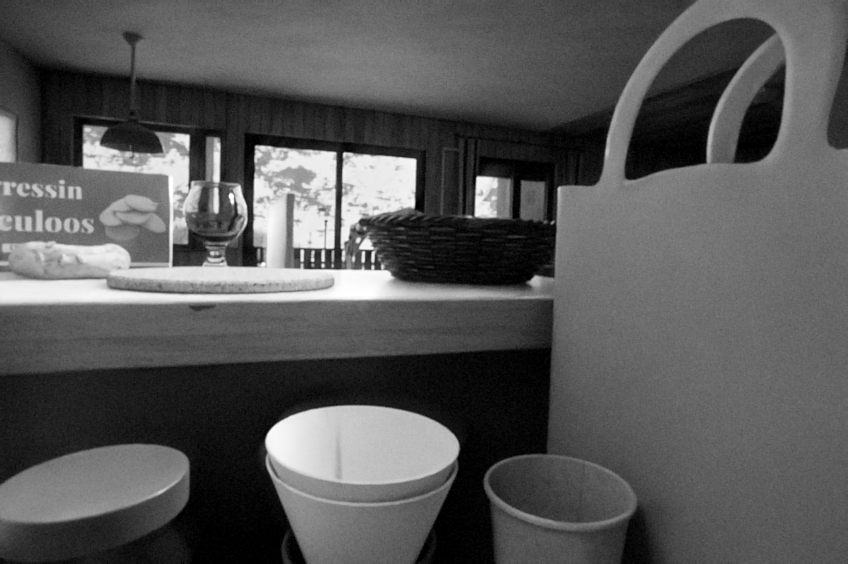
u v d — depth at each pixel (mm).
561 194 408
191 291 365
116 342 321
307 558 279
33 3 2895
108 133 3200
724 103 391
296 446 324
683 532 291
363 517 247
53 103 4087
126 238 548
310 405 383
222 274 433
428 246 515
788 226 237
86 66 3947
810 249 227
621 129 356
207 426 357
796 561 233
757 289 250
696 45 3178
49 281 426
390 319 386
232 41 3358
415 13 2873
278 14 2933
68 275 440
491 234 504
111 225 541
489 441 441
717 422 270
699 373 281
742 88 378
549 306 437
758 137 5612
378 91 4404
